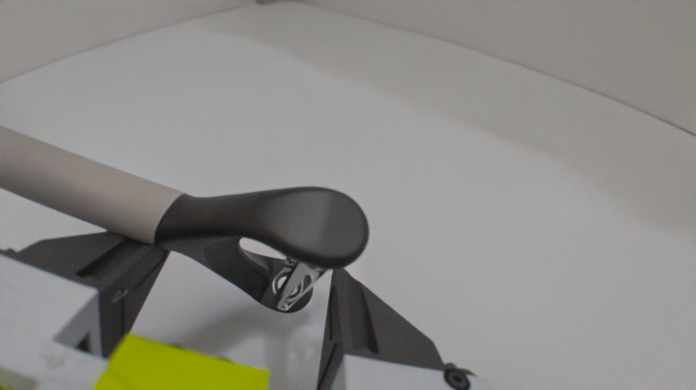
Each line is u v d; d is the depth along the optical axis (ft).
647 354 0.503
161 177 0.841
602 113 1.145
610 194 0.815
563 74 1.338
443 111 1.102
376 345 0.338
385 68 1.352
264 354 0.525
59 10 1.415
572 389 0.474
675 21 0.968
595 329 0.547
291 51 1.483
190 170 0.862
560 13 1.234
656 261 0.653
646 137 1.037
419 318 0.575
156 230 0.384
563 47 1.288
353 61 1.401
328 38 1.618
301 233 0.329
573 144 0.983
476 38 1.529
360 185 0.827
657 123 1.118
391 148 0.942
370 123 1.037
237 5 2.095
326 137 0.978
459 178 0.852
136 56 1.486
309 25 1.779
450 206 0.778
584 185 0.840
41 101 1.181
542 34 1.322
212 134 0.986
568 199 0.800
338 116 1.065
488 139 0.987
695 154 0.974
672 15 0.966
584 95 1.249
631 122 1.109
